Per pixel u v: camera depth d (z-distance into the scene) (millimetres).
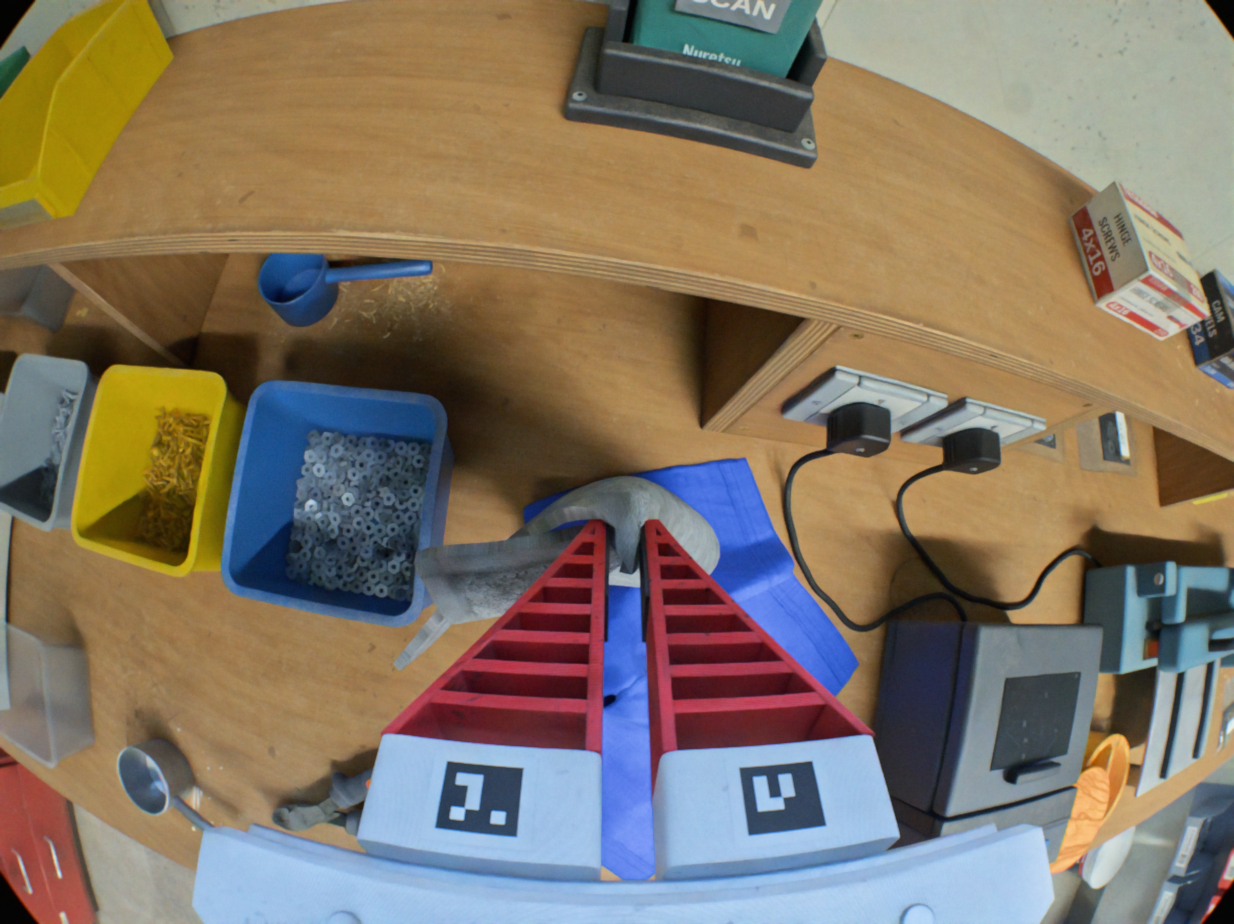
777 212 237
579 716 100
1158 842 960
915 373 305
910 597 458
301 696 377
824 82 266
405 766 85
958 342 240
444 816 78
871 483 476
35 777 735
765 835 77
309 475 403
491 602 181
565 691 111
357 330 445
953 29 227
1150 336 273
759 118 228
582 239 220
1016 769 307
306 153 215
